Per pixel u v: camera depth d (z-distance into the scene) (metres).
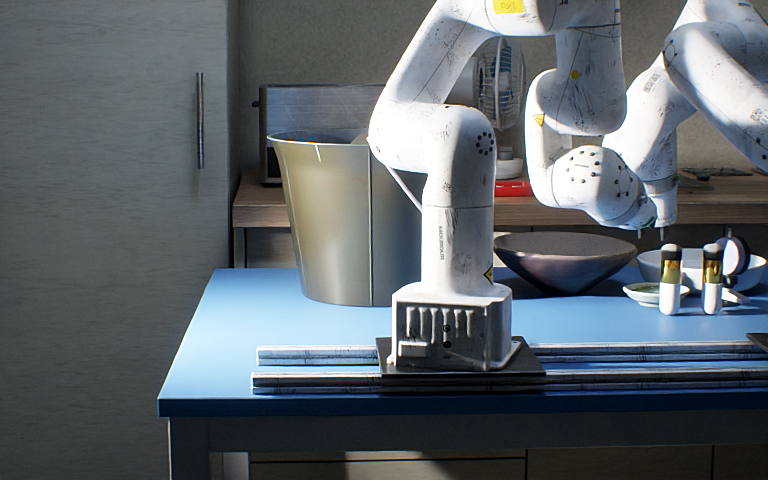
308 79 2.925
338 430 1.500
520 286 2.126
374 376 1.495
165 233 2.442
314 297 2.003
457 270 1.517
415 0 2.914
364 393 1.499
